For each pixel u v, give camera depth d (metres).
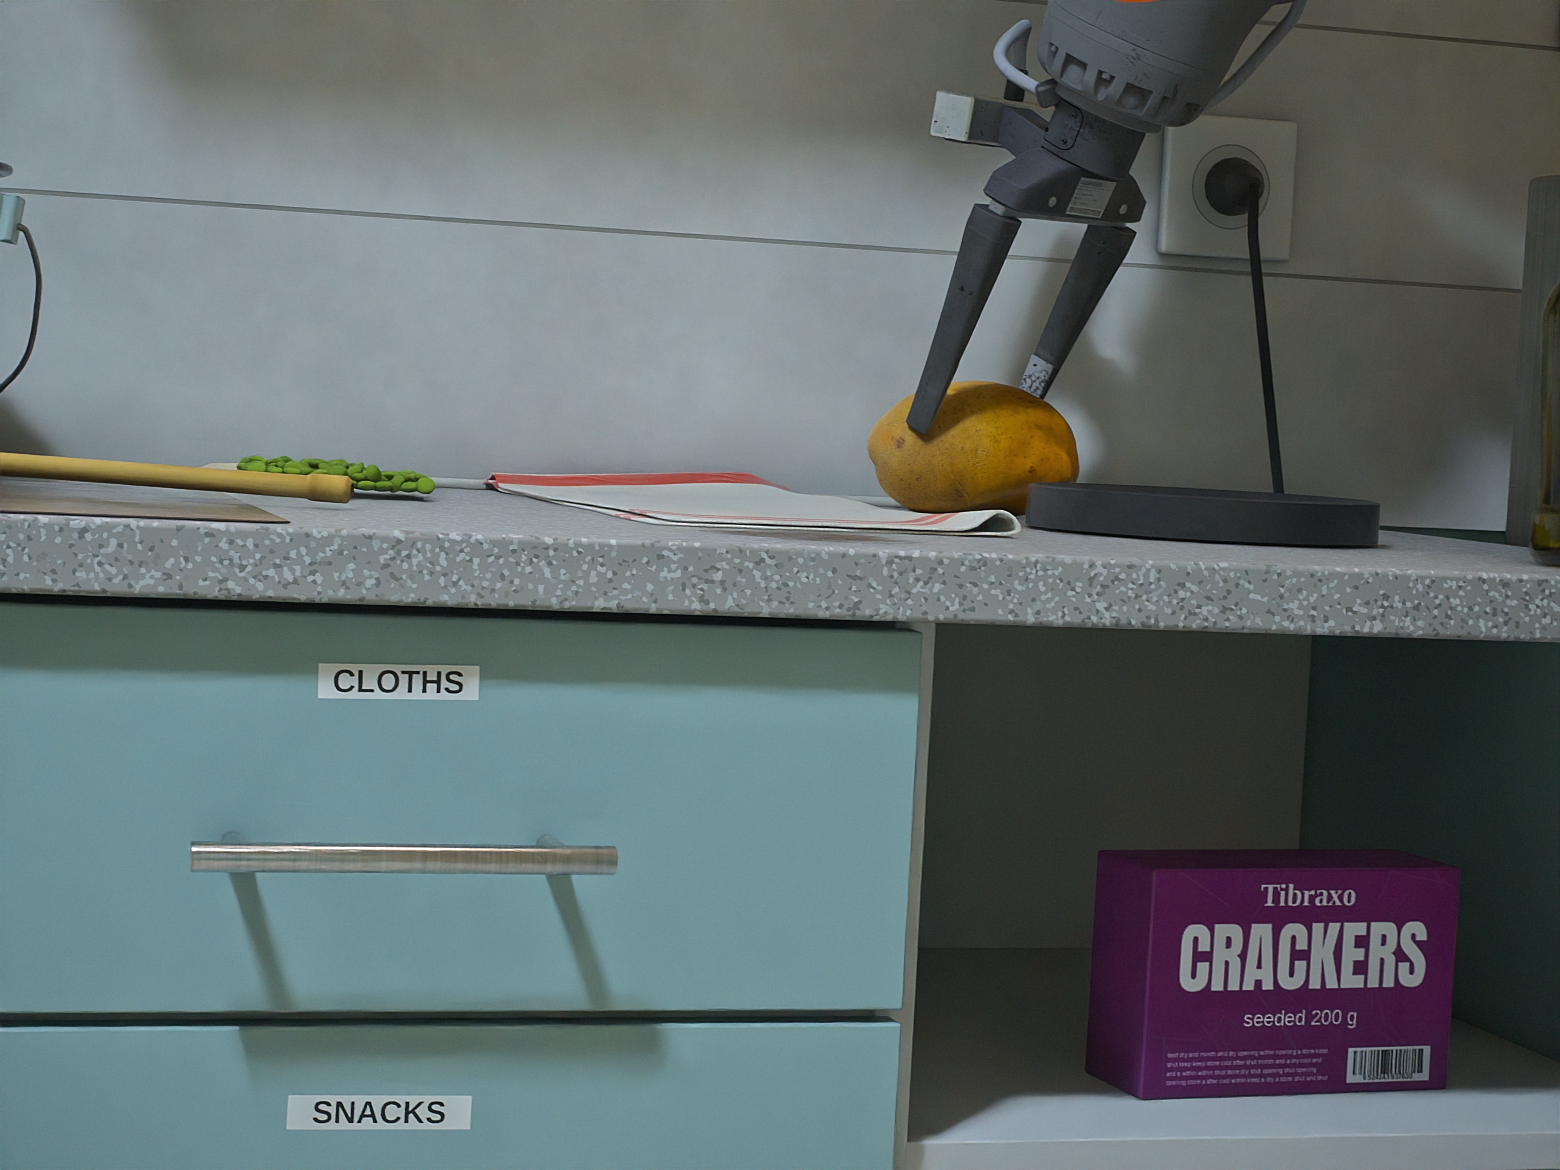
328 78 1.727
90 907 1.234
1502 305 1.934
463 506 1.508
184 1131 1.251
